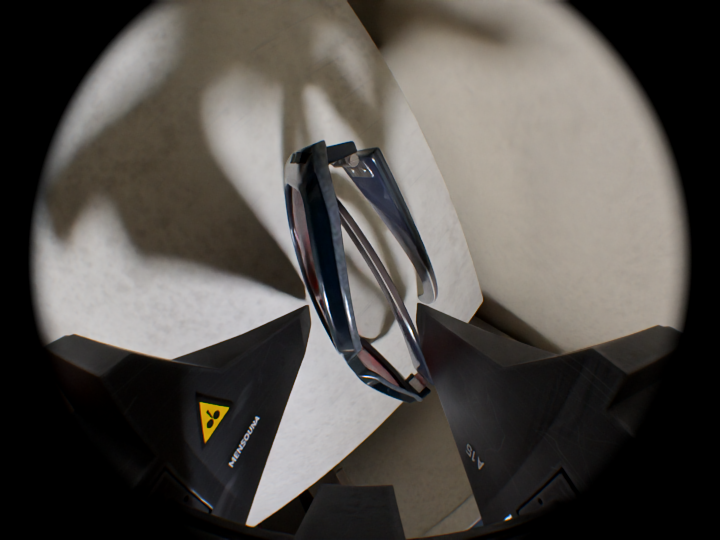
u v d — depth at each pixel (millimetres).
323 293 54
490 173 113
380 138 94
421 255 76
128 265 56
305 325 87
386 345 150
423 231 130
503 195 118
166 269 64
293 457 144
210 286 75
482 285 239
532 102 64
